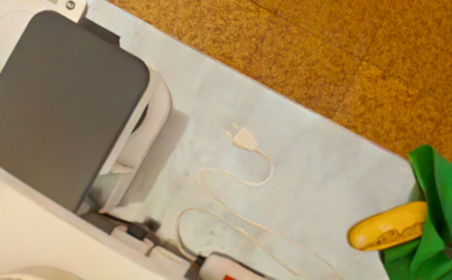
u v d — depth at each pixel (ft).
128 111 3.111
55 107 3.141
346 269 3.875
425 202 3.916
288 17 7.219
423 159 3.977
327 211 3.962
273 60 7.138
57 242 1.393
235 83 4.175
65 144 3.101
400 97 6.938
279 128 4.094
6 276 1.198
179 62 4.231
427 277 3.717
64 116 3.128
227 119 4.133
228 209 4.002
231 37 7.227
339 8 7.191
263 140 4.088
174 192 4.067
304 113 4.100
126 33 4.298
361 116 6.935
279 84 7.080
